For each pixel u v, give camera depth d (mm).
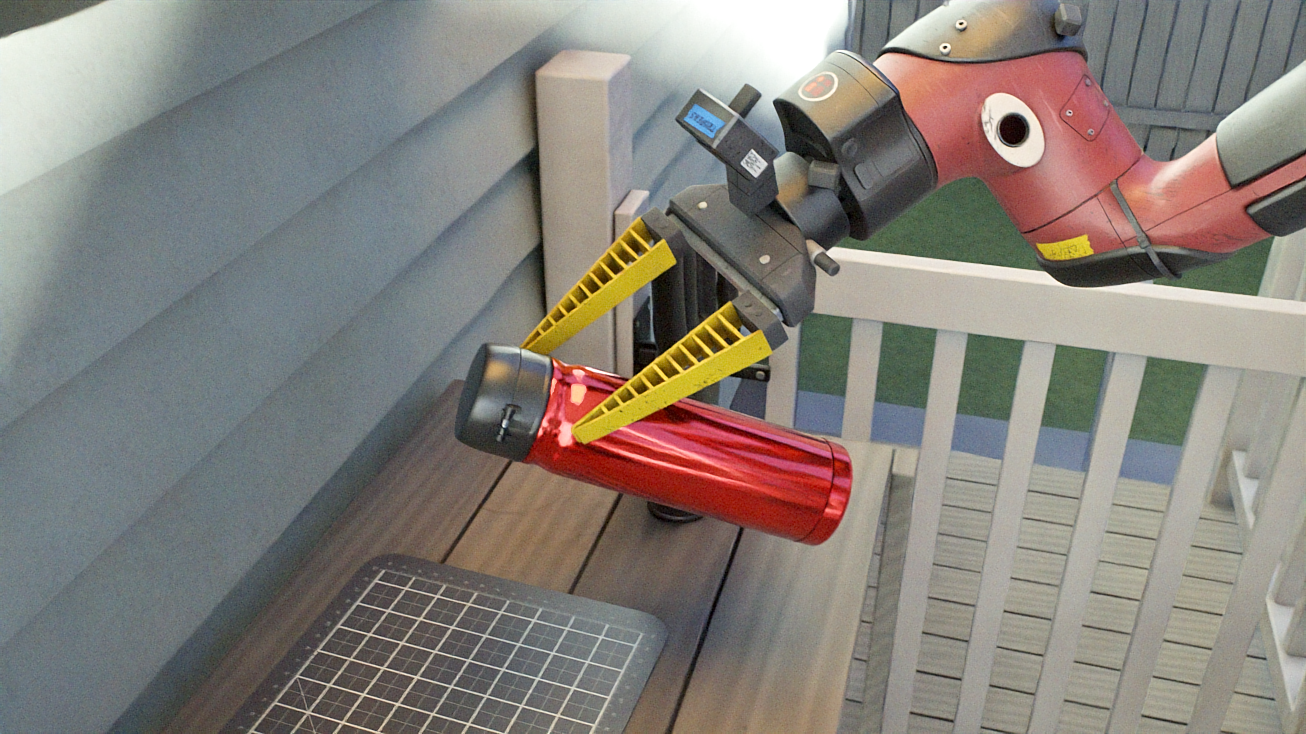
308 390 920
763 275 675
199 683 829
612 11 1504
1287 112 634
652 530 938
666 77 1774
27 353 623
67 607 695
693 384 672
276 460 882
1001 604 1441
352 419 978
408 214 1027
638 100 1653
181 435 760
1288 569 1894
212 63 734
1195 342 1208
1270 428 2168
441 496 976
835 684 797
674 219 752
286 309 864
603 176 1274
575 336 1385
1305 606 1782
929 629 2068
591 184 1283
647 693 790
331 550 917
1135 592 2149
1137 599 2135
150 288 708
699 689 793
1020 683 1959
